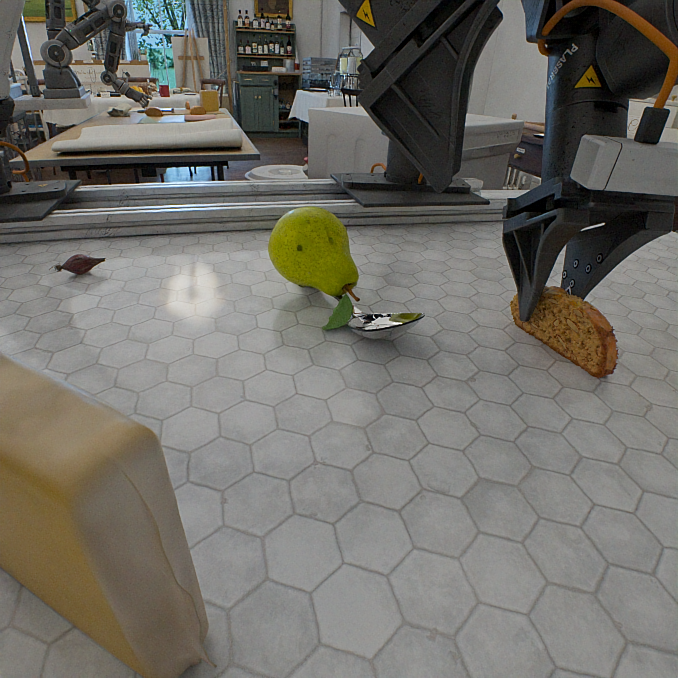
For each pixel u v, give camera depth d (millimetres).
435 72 276
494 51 3215
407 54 262
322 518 221
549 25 287
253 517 219
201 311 397
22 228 524
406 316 367
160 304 406
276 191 710
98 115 2397
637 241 298
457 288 461
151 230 560
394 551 207
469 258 537
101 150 1377
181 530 131
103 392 296
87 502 95
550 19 284
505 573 199
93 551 103
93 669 158
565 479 247
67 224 531
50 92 1962
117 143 1361
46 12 2064
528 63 3569
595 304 443
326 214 391
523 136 1956
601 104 295
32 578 158
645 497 237
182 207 572
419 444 267
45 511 105
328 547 207
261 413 285
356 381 318
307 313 402
